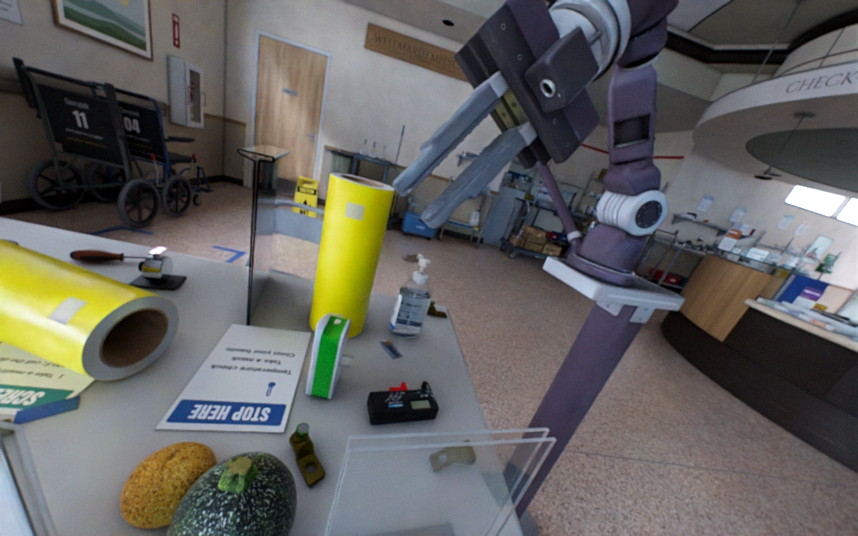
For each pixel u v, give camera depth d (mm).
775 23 2990
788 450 1865
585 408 733
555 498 1162
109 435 318
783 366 2126
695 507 1292
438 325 720
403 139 4561
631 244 528
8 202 2048
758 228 5576
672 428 1767
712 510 1300
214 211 3216
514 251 4755
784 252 5820
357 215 480
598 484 1272
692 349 2766
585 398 713
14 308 333
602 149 6363
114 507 266
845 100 2212
